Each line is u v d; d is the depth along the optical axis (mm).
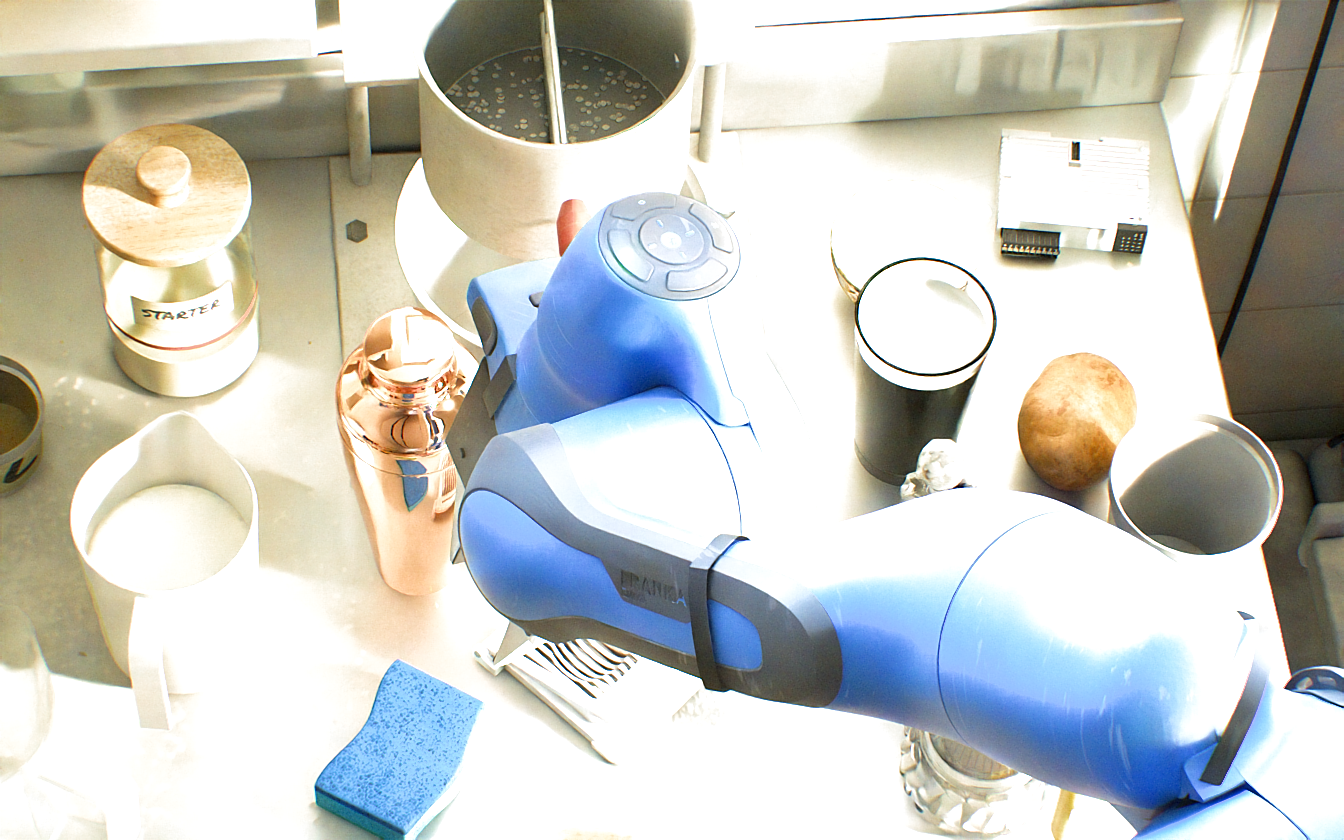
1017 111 2449
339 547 2247
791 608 1510
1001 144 2405
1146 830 1425
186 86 2326
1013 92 2428
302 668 2199
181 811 2146
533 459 1634
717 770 2174
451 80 2195
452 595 2232
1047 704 1425
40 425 2223
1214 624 1418
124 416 2292
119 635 2135
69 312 2333
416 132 2394
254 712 2183
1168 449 2196
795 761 2179
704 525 1659
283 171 2399
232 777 2159
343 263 2354
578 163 2054
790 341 2342
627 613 1591
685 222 1686
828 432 2306
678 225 1685
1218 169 2570
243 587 2117
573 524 1607
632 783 2167
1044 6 2387
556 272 1715
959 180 2416
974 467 2296
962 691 1466
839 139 2431
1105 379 2266
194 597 2077
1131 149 2404
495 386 1793
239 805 2150
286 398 2304
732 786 2169
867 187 2341
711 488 1658
